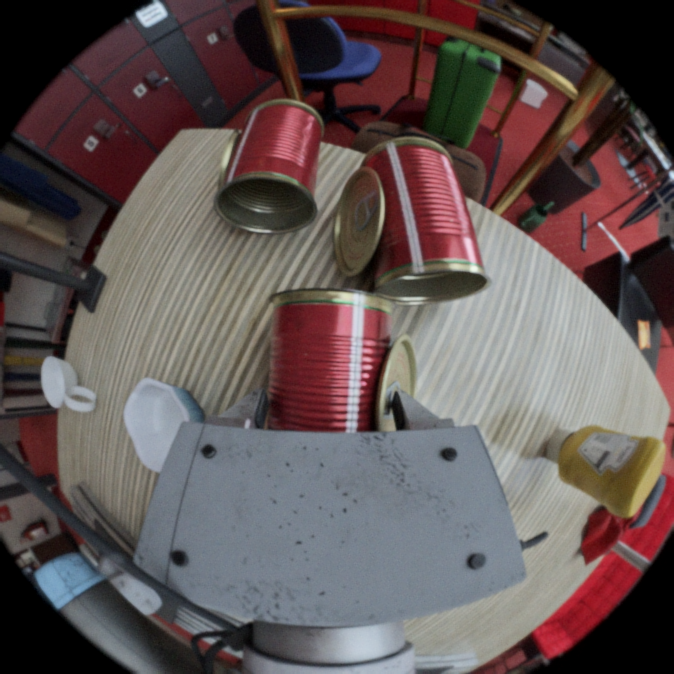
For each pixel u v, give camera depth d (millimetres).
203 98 913
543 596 160
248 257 240
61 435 262
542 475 194
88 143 500
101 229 1229
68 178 643
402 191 147
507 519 62
